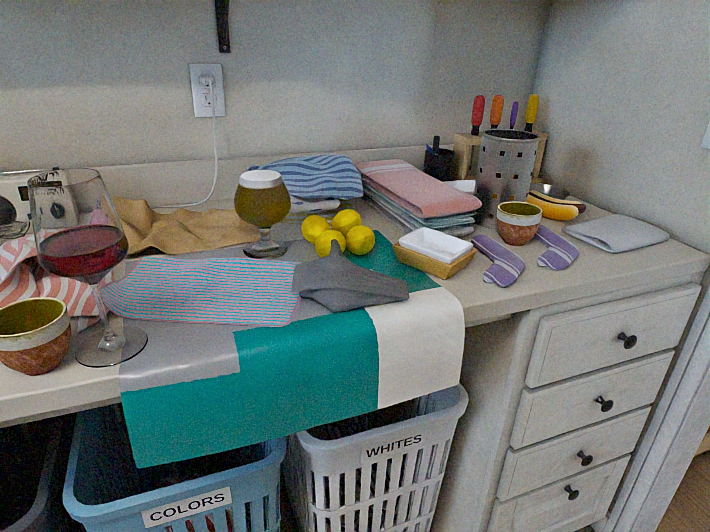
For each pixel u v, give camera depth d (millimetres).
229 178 1150
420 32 1186
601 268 892
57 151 1008
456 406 993
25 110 955
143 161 1080
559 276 857
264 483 883
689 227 1013
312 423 709
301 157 1135
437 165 1244
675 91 998
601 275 866
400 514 1112
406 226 1031
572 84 1249
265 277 814
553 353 869
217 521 883
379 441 931
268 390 652
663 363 1040
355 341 687
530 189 1284
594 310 866
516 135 1062
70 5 908
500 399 951
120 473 1143
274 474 895
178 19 985
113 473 1074
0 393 548
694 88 961
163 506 810
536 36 1311
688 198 1006
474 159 1391
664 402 1110
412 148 1300
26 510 1057
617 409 1053
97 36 946
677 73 989
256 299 750
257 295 761
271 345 649
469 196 975
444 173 1254
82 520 757
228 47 1037
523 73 1348
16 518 1043
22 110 953
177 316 699
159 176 1089
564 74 1269
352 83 1180
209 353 625
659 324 962
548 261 891
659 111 1038
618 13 1094
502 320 908
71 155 1021
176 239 920
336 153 1224
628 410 1077
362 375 704
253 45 1059
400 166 1176
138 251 857
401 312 725
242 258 848
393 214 1046
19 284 690
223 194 1162
